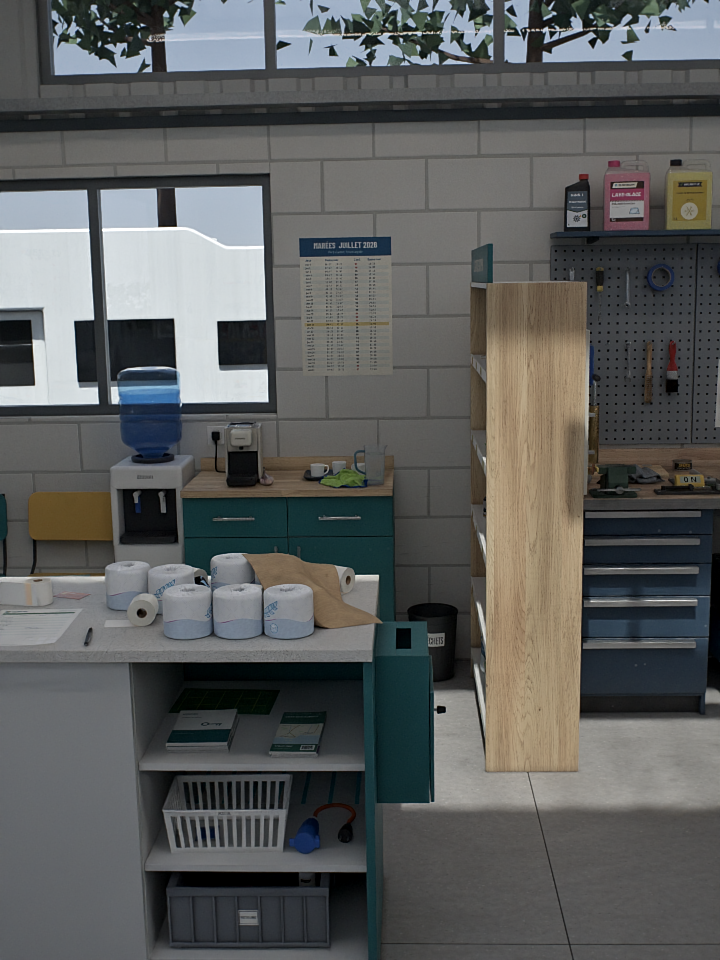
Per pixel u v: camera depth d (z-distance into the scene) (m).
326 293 5.009
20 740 2.684
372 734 2.621
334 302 5.014
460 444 5.106
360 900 3.045
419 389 5.070
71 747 2.683
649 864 3.413
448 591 5.227
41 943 2.777
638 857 3.456
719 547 5.143
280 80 4.907
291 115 4.879
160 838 2.879
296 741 2.777
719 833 3.593
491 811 3.776
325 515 4.702
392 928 3.102
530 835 3.608
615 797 3.859
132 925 2.758
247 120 4.890
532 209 4.916
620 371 5.003
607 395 5.023
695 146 4.843
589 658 4.525
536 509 3.905
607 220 4.740
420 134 4.877
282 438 5.131
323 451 5.134
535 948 2.995
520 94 4.717
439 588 5.226
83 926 2.764
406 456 5.124
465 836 3.610
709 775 4.012
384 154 4.897
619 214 4.722
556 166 4.879
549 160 4.876
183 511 4.722
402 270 4.981
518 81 4.870
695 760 4.139
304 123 4.883
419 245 4.960
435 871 3.399
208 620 2.687
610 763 4.130
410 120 4.864
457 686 4.940
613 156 4.863
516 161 4.883
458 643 5.269
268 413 5.159
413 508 5.164
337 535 4.715
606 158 4.866
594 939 3.030
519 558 3.937
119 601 2.904
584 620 4.498
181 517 4.847
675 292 4.934
